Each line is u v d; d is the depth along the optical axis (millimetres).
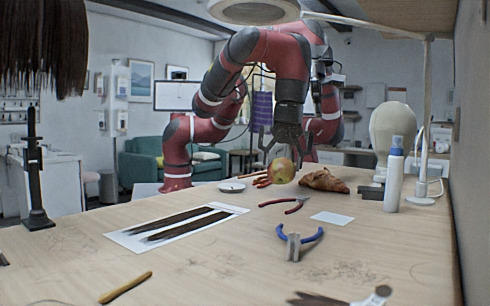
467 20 486
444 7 692
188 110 1522
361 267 384
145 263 388
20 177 2043
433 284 317
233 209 647
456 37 780
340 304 282
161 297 310
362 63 3844
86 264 365
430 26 869
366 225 550
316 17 594
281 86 746
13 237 409
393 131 937
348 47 3934
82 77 446
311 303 291
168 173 1513
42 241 414
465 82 560
